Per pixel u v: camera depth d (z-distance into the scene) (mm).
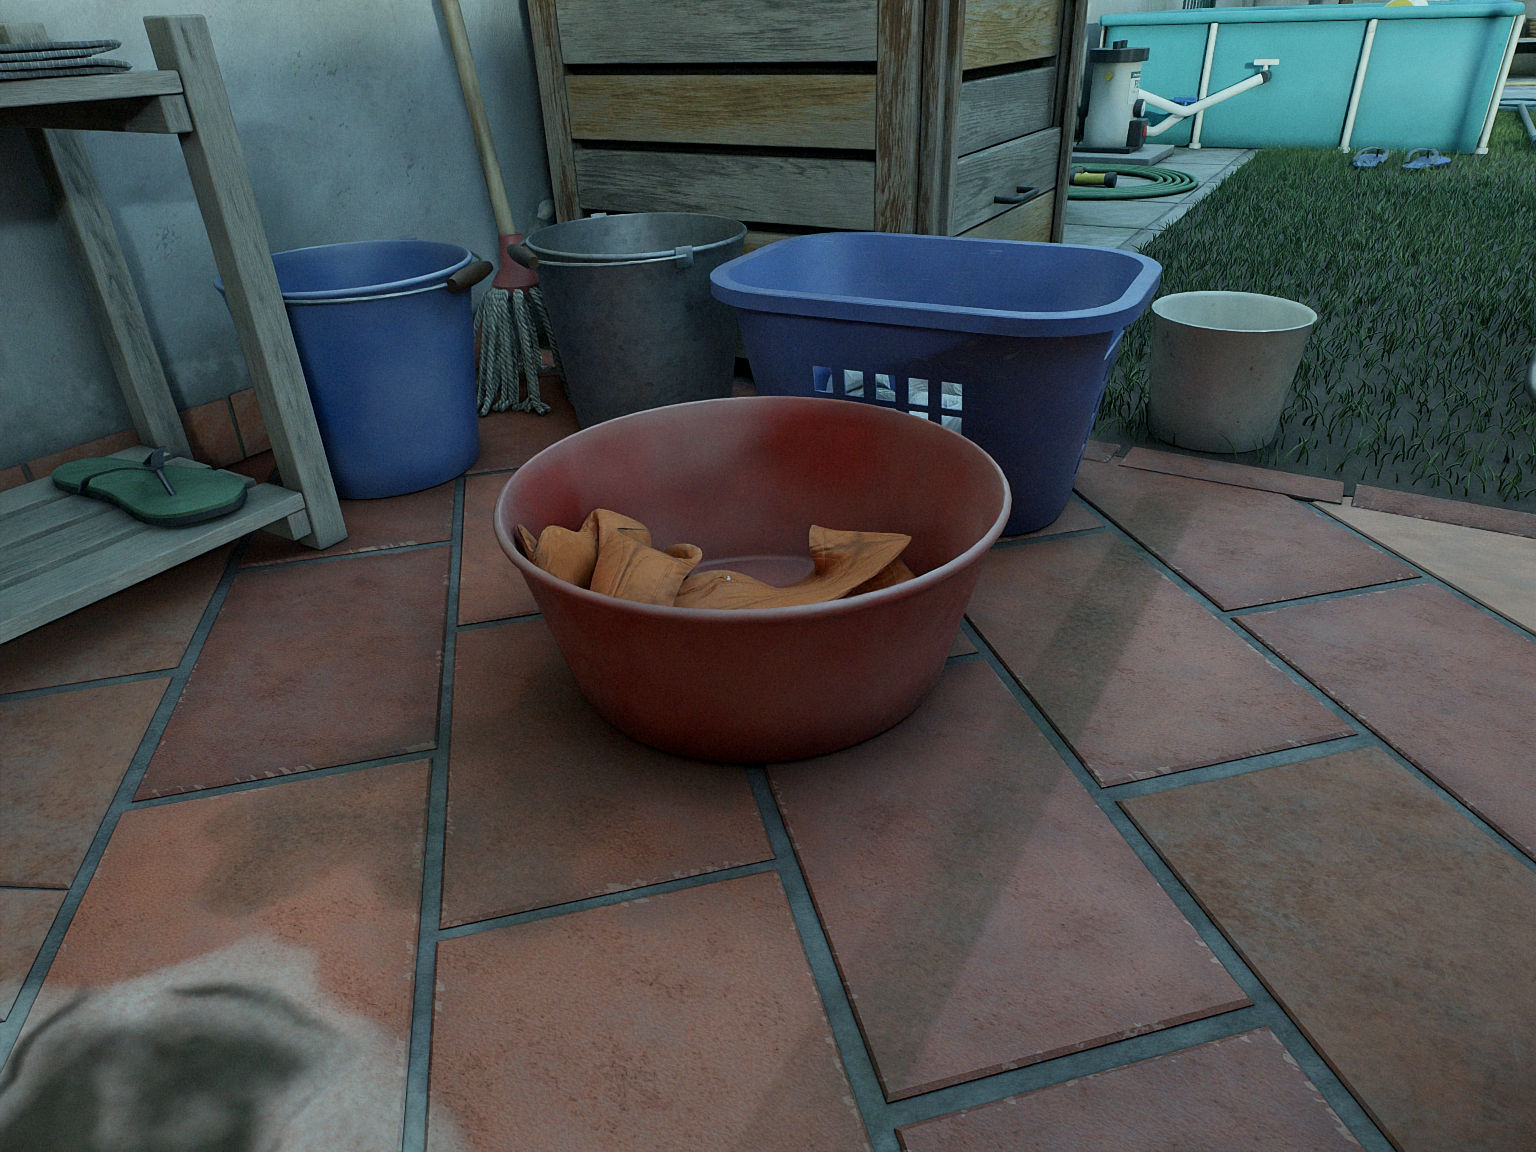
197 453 1238
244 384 1273
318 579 1005
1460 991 552
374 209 1377
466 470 1234
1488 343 1563
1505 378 1408
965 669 834
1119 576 963
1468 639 851
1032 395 925
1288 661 832
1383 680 804
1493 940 581
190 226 1172
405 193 1414
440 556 1041
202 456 1244
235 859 668
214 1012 564
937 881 633
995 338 898
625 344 1205
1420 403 1297
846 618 640
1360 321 1671
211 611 962
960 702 795
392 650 887
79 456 1122
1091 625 888
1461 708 769
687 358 1234
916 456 912
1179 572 966
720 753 726
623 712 739
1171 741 746
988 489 810
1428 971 564
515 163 1574
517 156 1575
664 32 1317
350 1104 513
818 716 704
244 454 1295
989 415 947
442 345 1125
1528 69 6427
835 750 740
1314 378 1444
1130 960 576
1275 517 1060
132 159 1103
